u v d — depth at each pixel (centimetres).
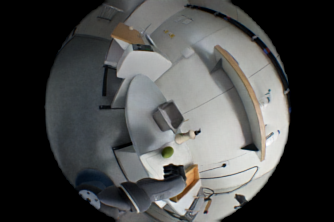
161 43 86.2
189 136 41.6
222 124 51.0
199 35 54.0
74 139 38.4
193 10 46.0
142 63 55.2
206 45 52.4
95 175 32.6
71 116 43.6
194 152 65.3
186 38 63.6
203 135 60.8
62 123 27.9
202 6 32.4
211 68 53.8
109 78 115.6
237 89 40.1
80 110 58.3
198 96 63.0
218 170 48.3
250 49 25.3
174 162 37.8
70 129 37.6
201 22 47.4
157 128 41.5
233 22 20.9
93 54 89.5
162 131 41.7
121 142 92.2
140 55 46.8
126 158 46.8
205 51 54.3
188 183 34.0
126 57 42.9
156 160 30.8
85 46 66.8
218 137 52.6
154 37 95.5
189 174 39.2
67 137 29.7
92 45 85.4
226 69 41.0
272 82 17.0
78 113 54.5
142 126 34.8
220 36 41.0
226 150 47.0
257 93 30.6
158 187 8.0
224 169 44.7
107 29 91.0
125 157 48.0
